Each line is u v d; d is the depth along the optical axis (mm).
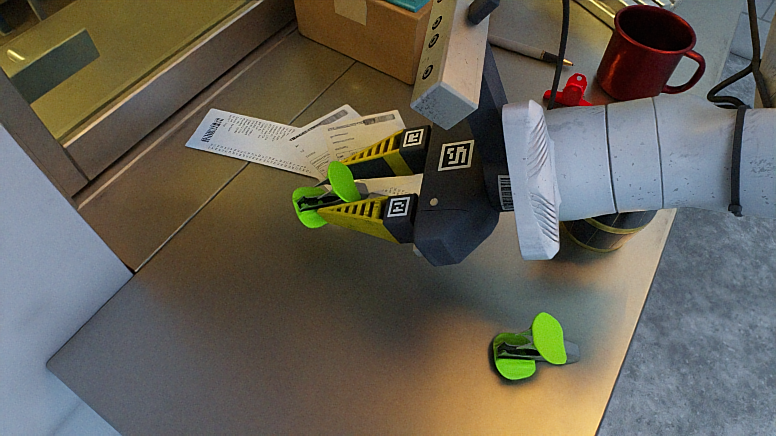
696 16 666
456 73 229
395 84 569
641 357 1334
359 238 450
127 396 366
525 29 635
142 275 425
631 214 389
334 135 519
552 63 597
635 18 546
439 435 356
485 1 239
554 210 271
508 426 360
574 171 286
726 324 1391
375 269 433
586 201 293
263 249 442
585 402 370
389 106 548
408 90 564
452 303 416
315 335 398
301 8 583
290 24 633
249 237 449
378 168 401
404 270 433
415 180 487
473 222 322
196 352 387
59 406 418
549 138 282
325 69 582
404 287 423
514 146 261
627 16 540
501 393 374
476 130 292
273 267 432
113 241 444
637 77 525
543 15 655
